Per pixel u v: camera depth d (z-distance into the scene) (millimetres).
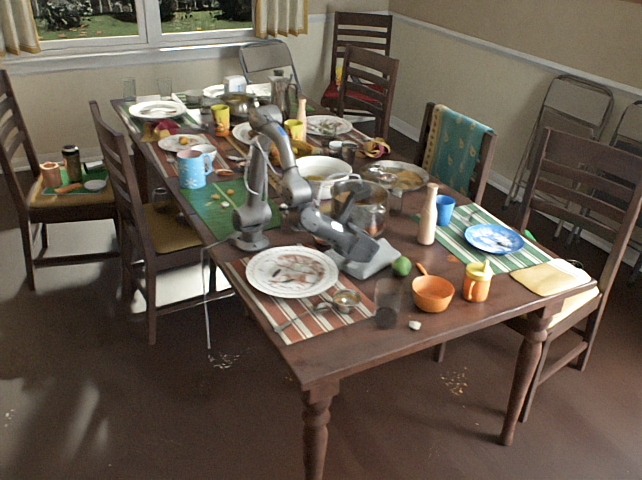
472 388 2430
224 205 2091
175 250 2441
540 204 2442
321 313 1589
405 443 2173
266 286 1653
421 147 2634
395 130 5072
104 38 4008
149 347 2570
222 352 2560
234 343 2614
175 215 2633
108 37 4029
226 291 2671
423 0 4460
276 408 2295
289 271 1750
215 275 3067
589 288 1782
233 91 2933
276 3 4229
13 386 2341
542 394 2416
